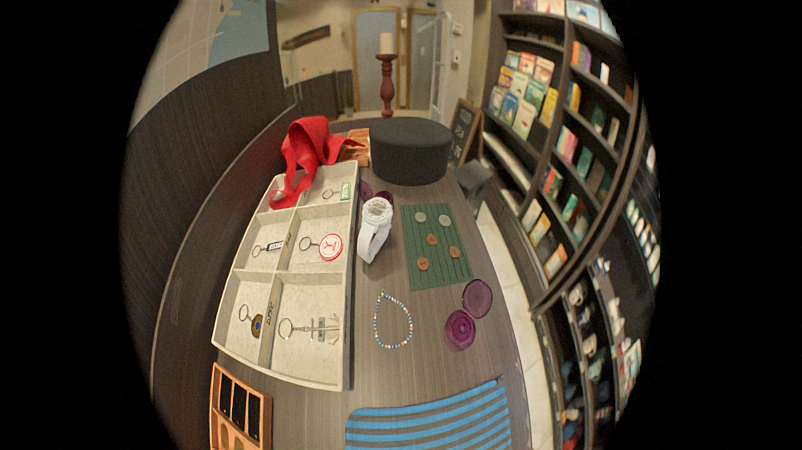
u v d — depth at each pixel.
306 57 2.845
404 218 0.308
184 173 0.102
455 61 1.288
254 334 0.164
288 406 0.125
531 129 0.928
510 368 0.145
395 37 2.838
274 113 0.395
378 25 2.627
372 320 0.203
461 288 0.225
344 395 0.146
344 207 0.297
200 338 0.099
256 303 0.196
